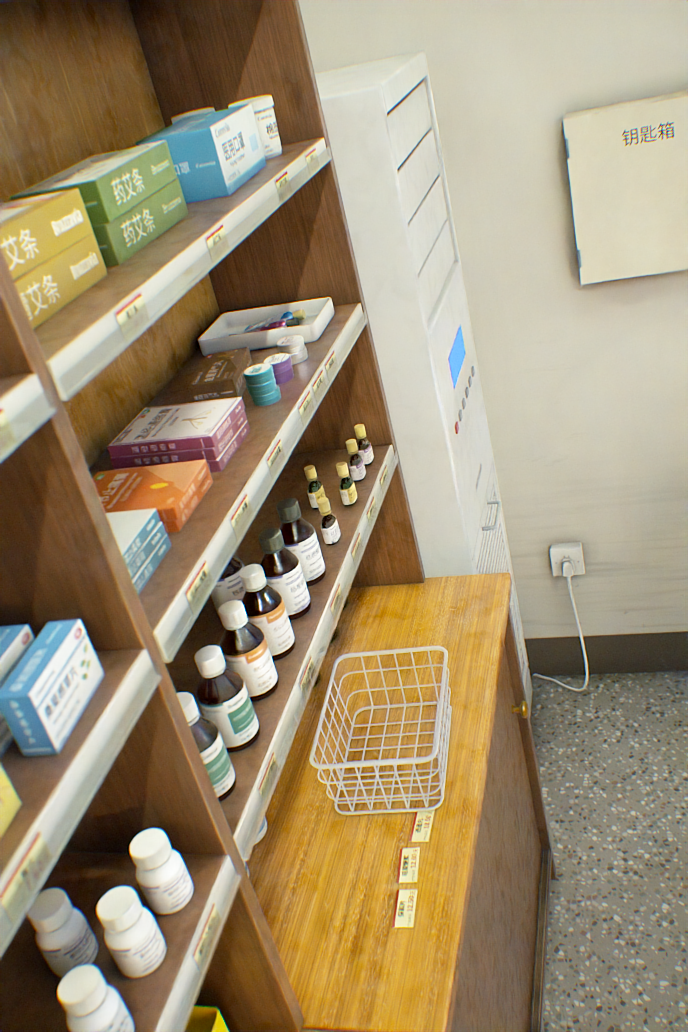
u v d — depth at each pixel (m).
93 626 0.890
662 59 2.052
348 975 1.224
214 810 1.001
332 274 1.657
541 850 2.265
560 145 2.179
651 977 2.057
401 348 1.891
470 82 2.150
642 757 2.589
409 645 1.784
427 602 1.889
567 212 2.250
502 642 1.756
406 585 1.956
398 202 1.749
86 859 1.058
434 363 1.912
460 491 2.057
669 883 2.242
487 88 2.149
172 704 0.934
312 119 1.533
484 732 1.547
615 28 2.040
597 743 2.667
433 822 1.410
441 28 2.106
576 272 2.316
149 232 1.108
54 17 1.298
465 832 1.381
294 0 1.451
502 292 2.377
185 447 1.186
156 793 0.993
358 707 1.665
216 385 1.371
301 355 1.468
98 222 1.017
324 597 1.404
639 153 2.086
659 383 2.414
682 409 2.437
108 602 0.871
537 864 2.185
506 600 1.844
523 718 2.078
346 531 1.556
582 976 2.092
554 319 2.385
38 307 0.888
